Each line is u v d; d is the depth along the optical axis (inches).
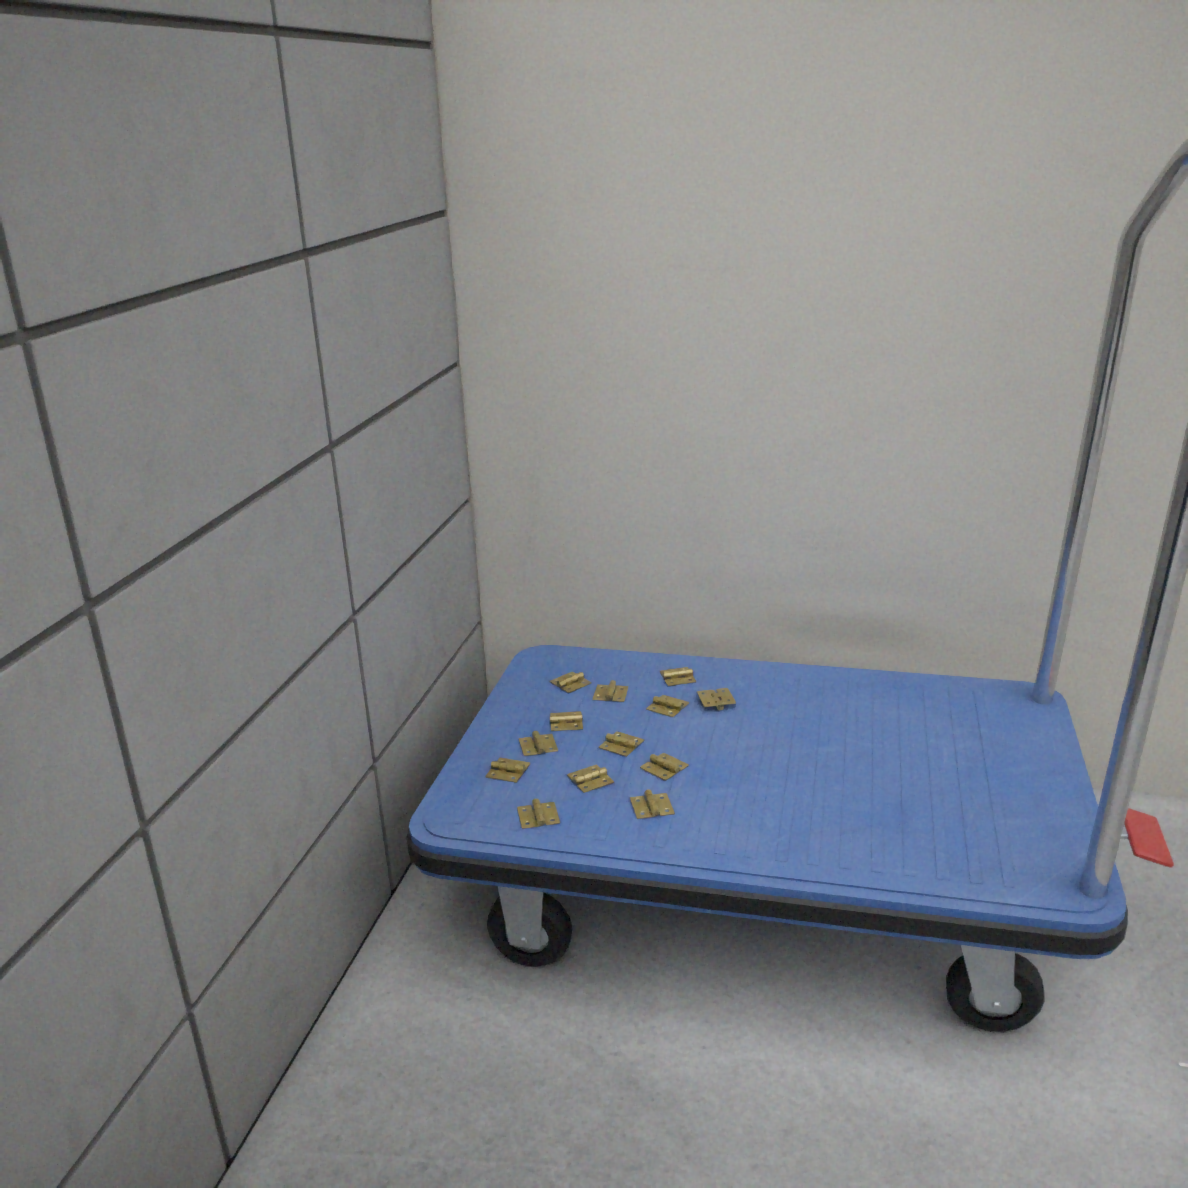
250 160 38.65
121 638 33.44
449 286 58.09
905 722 53.77
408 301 52.98
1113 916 40.89
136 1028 35.38
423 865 46.74
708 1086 44.43
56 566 30.46
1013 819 46.41
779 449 58.45
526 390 60.33
